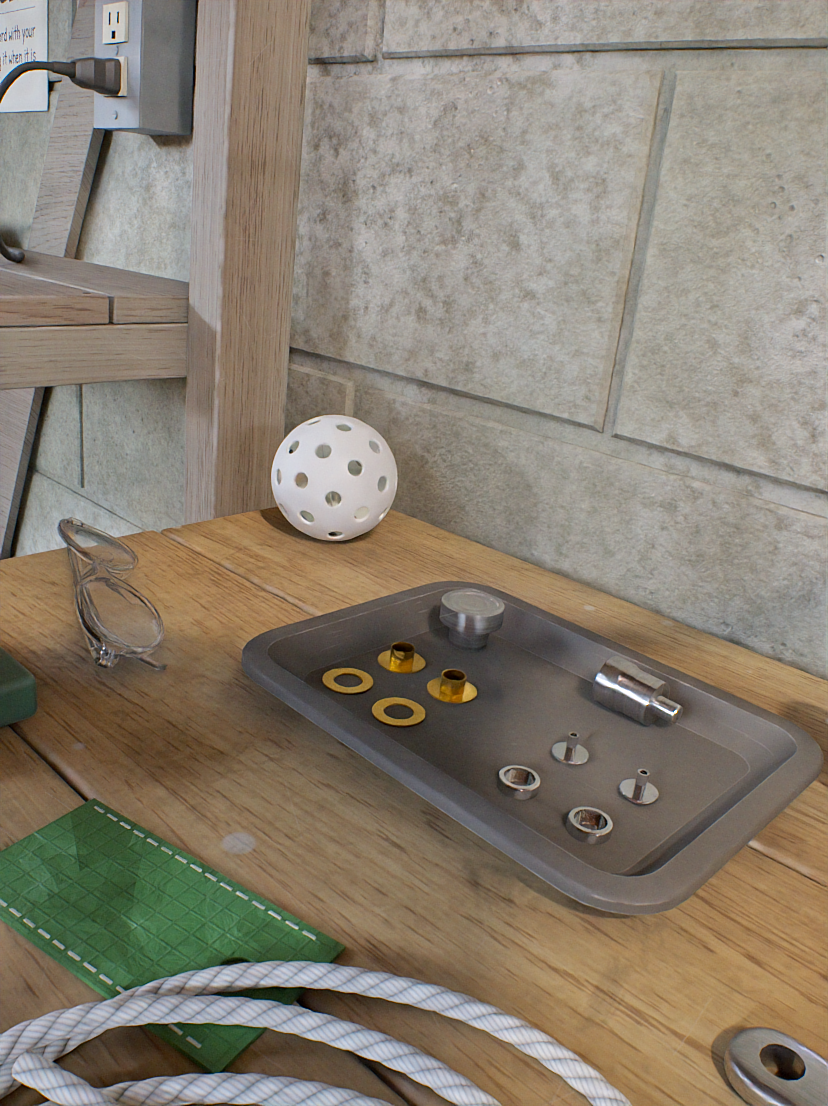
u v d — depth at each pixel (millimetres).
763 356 439
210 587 452
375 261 603
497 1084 204
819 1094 198
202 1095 188
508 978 234
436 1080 197
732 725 355
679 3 431
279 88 570
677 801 312
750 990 238
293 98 580
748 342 443
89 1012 196
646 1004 230
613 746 342
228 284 590
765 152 419
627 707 356
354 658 388
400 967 234
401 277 590
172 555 486
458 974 234
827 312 415
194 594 442
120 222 807
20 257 743
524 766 323
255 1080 192
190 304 612
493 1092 201
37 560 460
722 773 332
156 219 767
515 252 527
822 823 314
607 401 510
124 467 883
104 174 811
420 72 555
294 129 588
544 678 389
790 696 405
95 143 783
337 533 542
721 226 441
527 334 533
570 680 390
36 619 398
